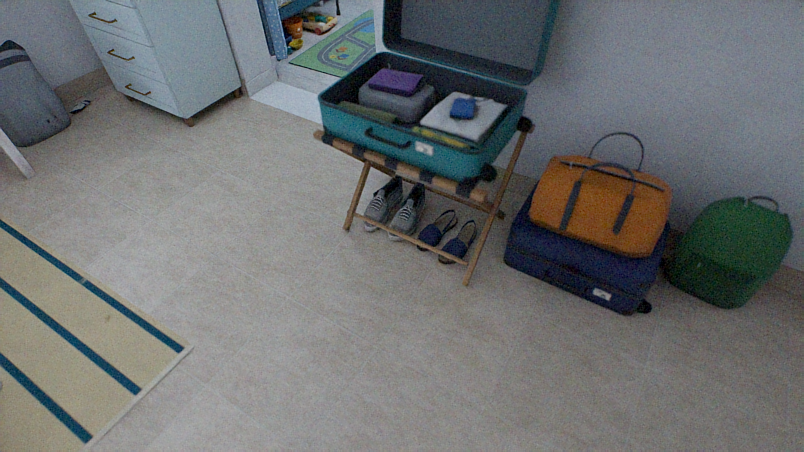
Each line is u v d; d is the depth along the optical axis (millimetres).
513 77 1607
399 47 1785
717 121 1490
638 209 1449
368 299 1729
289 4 3150
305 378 1513
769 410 1417
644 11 1402
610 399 1449
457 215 2036
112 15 2196
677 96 1506
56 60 2625
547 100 1762
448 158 1382
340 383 1499
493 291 1746
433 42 1755
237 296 1747
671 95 1514
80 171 2294
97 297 1748
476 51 1687
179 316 1688
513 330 1627
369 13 3627
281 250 1907
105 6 2165
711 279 1583
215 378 1518
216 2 2382
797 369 1509
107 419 1423
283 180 2222
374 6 1907
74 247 1936
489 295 1733
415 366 1537
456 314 1677
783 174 1486
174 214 2067
